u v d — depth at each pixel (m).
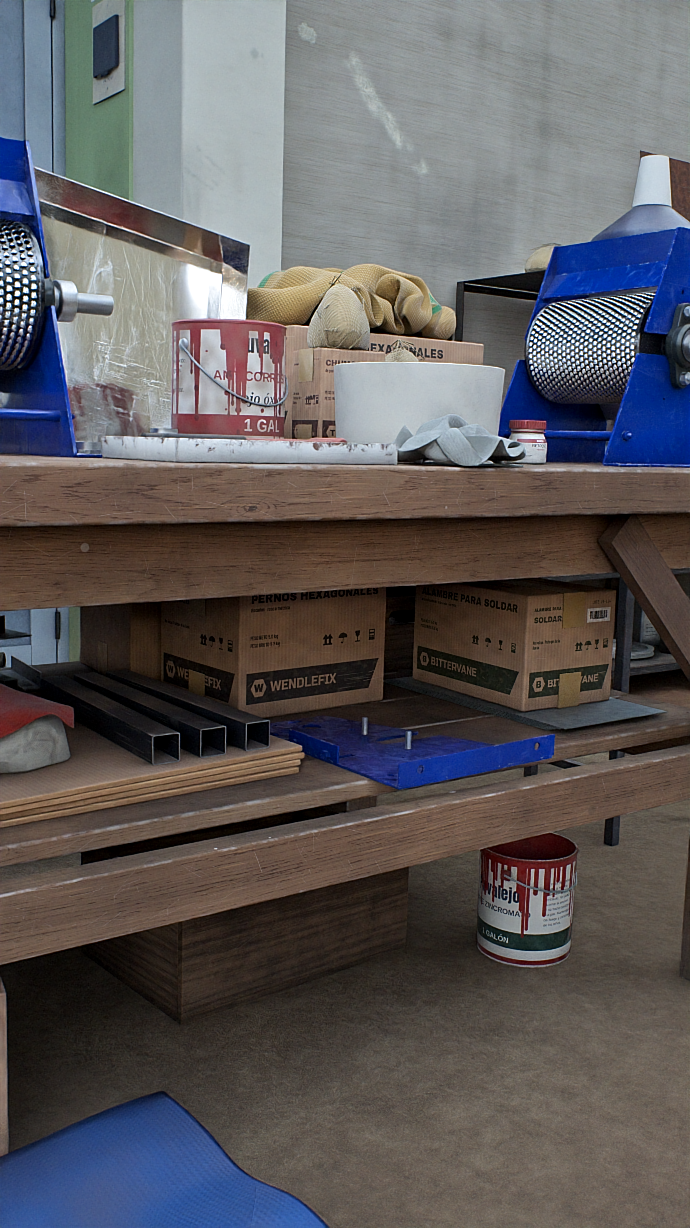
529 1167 1.451
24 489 1.087
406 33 3.777
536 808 1.634
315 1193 1.390
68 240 1.880
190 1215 1.303
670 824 2.794
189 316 1.996
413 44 3.799
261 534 1.336
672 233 1.818
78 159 3.617
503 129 4.065
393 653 2.291
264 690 1.855
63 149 3.684
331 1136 1.504
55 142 3.667
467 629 2.003
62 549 1.199
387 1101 1.588
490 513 1.430
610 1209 1.376
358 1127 1.526
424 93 3.850
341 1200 1.378
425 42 3.825
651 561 1.683
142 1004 1.839
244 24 3.170
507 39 4.022
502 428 1.996
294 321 2.068
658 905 2.296
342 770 1.582
